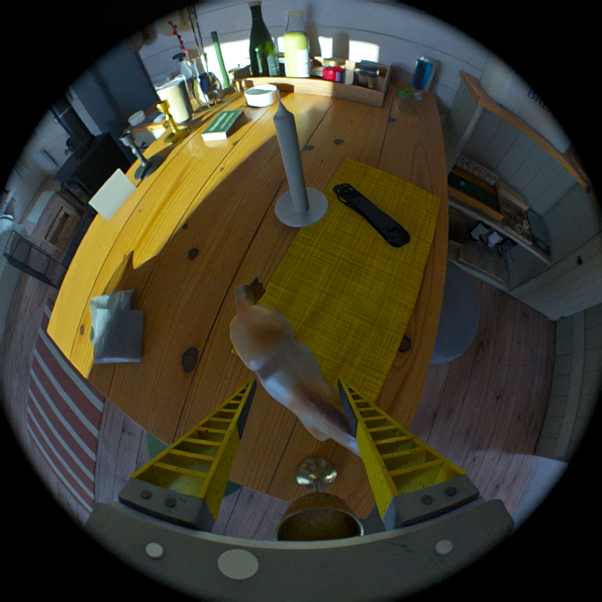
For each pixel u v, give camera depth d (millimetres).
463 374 954
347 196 351
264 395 285
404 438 92
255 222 358
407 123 439
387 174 377
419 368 284
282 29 444
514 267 936
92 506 718
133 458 885
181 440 89
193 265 342
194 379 294
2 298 1100
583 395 513
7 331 1165
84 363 303
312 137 419
